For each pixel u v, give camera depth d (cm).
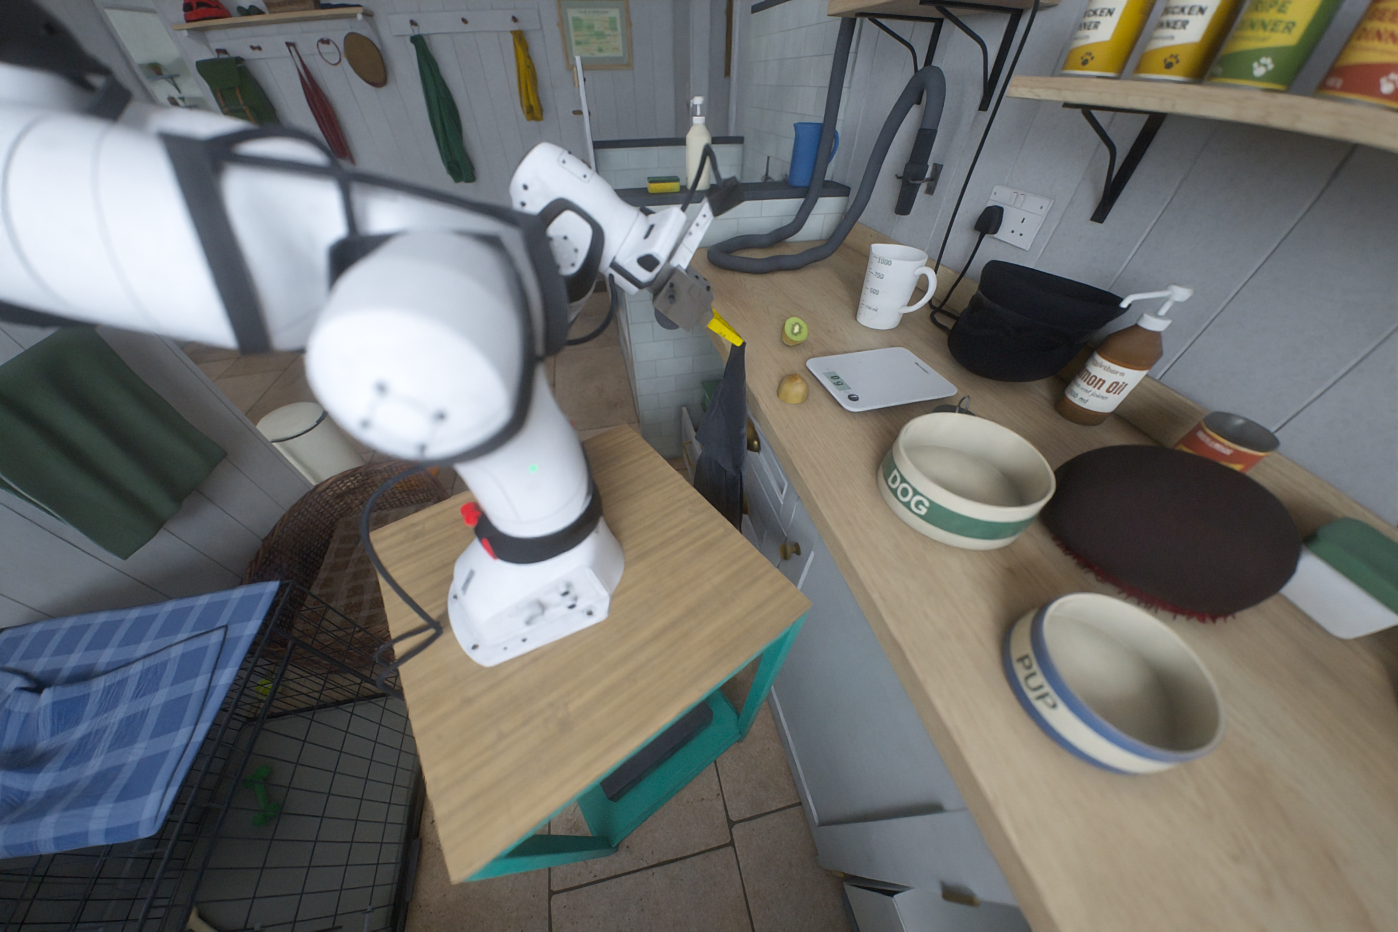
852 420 63.0
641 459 66.5
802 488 55.2
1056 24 61.5
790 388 65.0
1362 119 26.7
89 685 58.2
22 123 15.9
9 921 39.9
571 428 34.6
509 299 22.8
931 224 95.5
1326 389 42.6
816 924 84.8
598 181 44.4
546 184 42.0
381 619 124.5
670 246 44.6
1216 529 34.7
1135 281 59.2
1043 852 27.4
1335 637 37.3
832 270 110.6
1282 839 26.8
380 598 130.3
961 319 67.9
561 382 238.2
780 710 97.6
